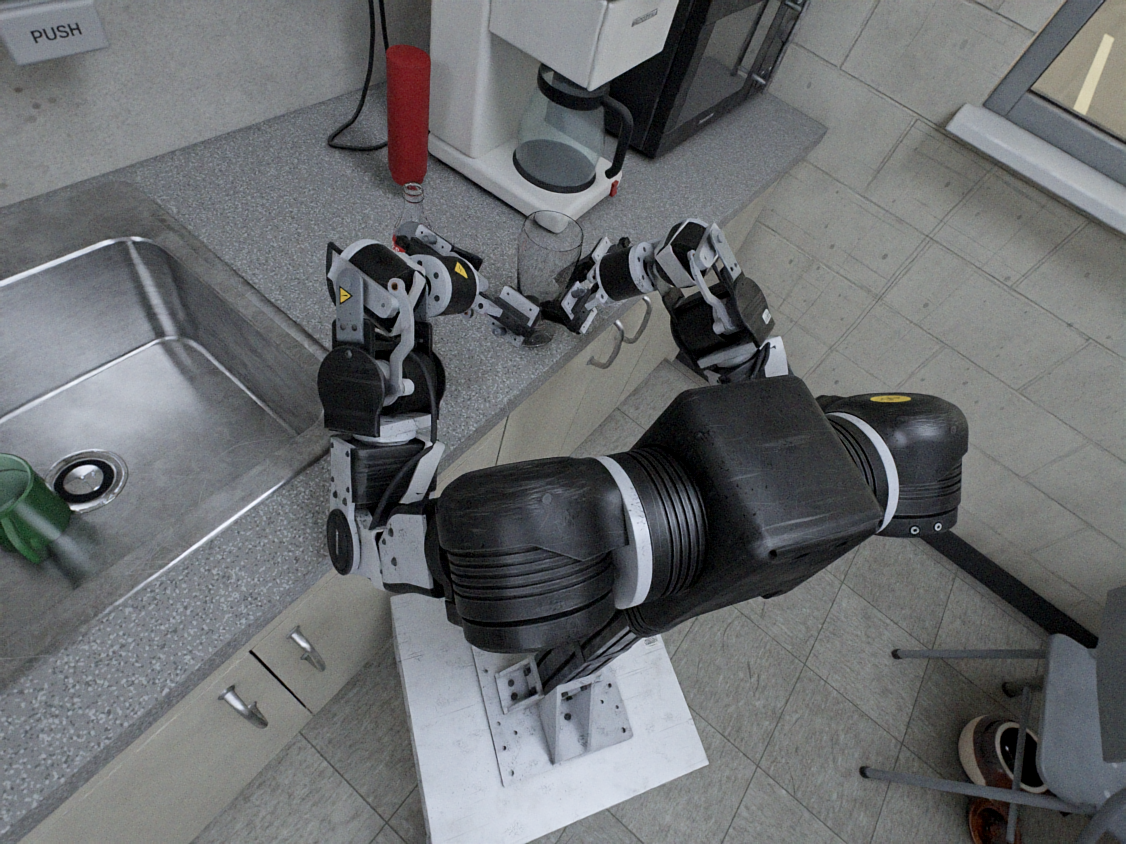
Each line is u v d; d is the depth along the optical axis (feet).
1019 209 4.145
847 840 4.561
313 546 1.929
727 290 2.137
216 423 2.664
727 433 1.174
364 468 1.544
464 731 2.995
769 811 4.544
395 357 1.525
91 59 2.306
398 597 3.275
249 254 2.528
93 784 1.912
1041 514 5.384
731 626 5.298
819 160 4.747
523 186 2.995
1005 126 3.894
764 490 1.118
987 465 5.420
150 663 1.651
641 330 3.642
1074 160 3.852
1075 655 4.201
